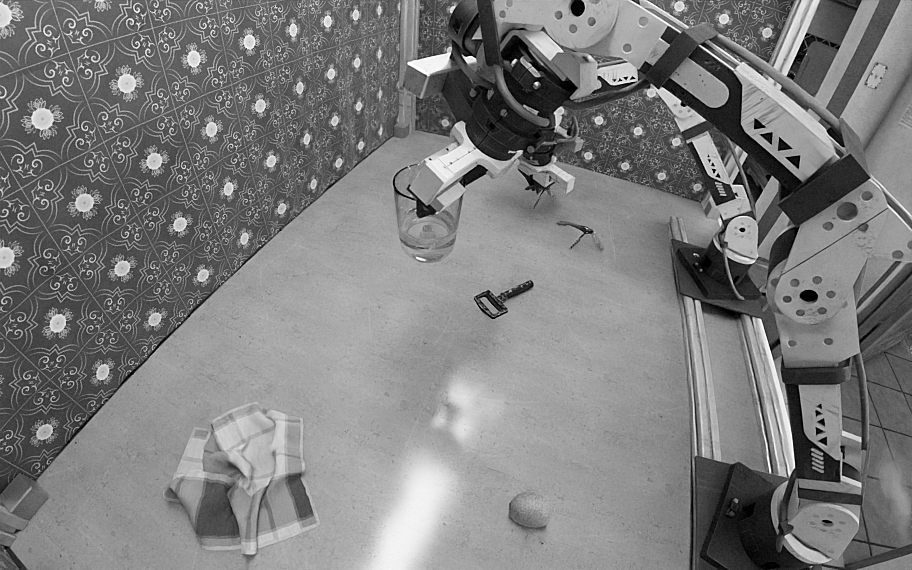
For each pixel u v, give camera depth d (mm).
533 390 549
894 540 908
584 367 584
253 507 370
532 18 244
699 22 757
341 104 846
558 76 269
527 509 383
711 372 552
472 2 275
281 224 779
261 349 559
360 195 896
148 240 482
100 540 325
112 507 356
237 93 554
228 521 371
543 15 238
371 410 506
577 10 235
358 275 698
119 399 461
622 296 710
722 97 193
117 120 386
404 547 380
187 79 462
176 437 438
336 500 412
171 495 369
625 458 474
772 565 312
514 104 288
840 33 2772
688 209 990
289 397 506
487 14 262
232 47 512
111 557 315
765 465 457
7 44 243
